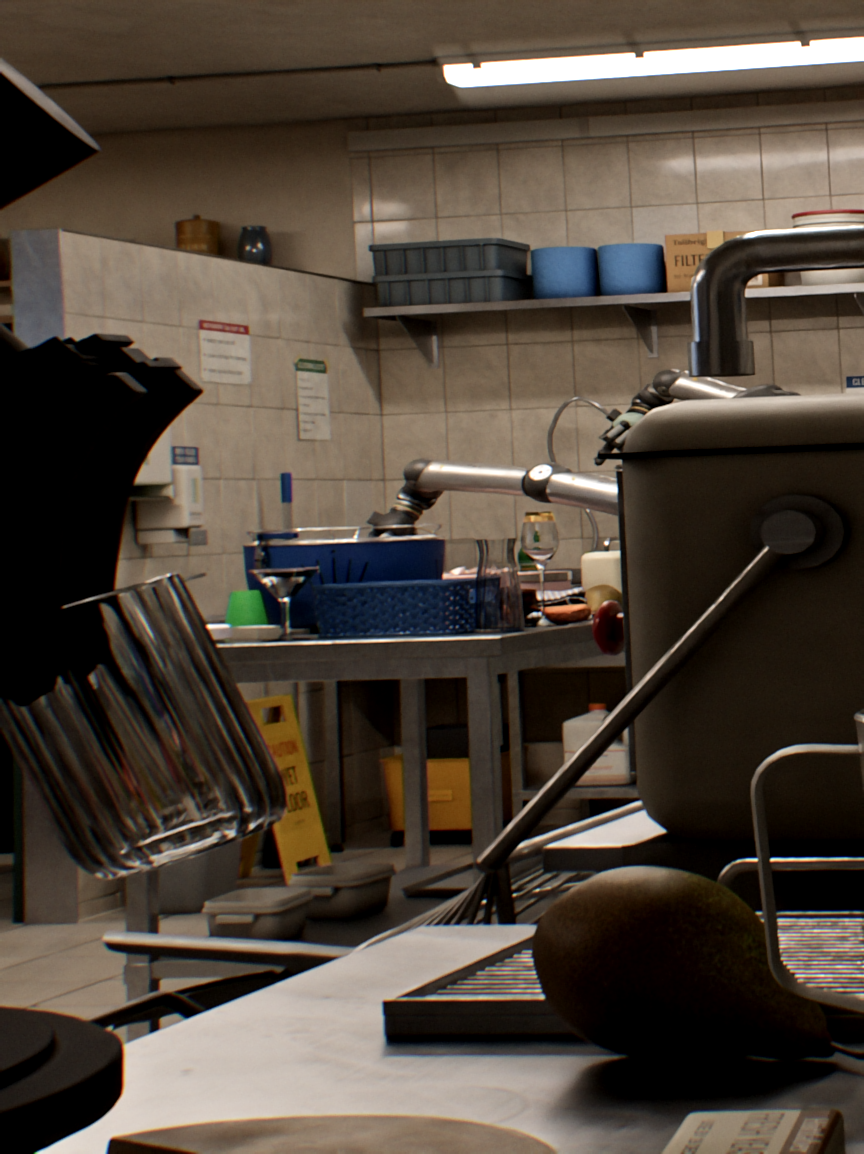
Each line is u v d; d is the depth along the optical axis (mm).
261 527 7932
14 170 860
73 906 6845
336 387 8492
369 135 8834
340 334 8550
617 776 8010
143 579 7260
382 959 1232
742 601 1437
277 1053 1025
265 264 8077
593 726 8030
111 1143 776
